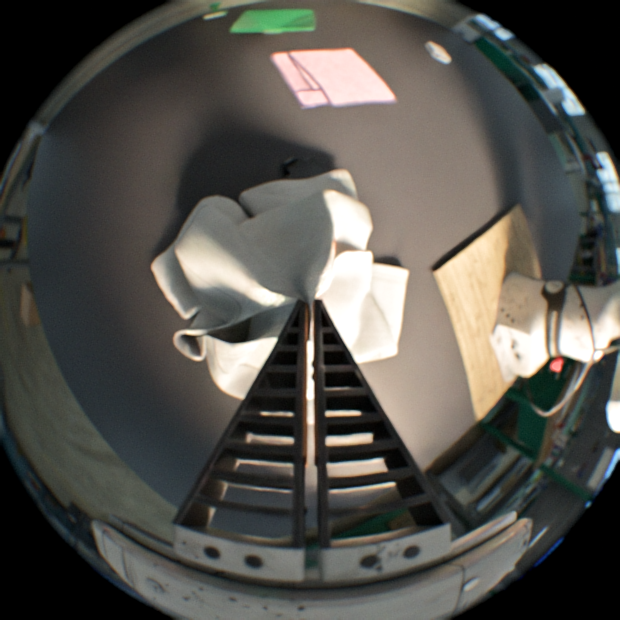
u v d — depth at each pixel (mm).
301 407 71
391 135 263
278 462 67
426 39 237
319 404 72
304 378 81
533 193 342
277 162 244
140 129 194
